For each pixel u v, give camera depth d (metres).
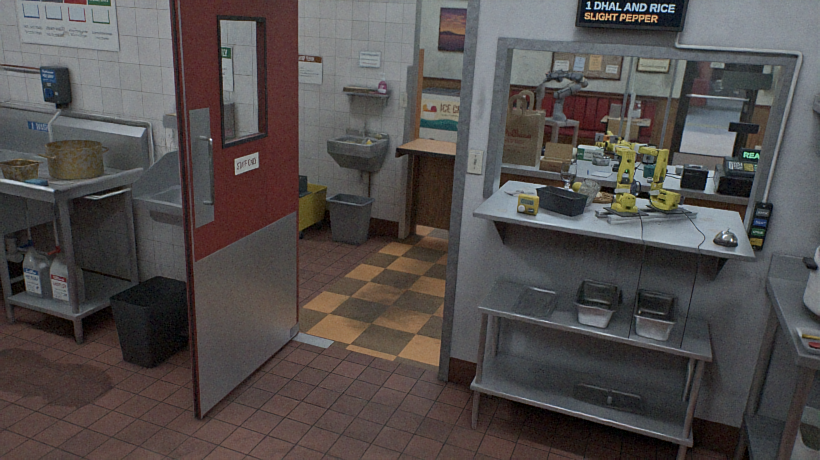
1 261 3.650
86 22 3.673
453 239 3.187
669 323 2.557
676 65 4.477
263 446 2.838
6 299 3.723
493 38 2.852
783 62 2.467
